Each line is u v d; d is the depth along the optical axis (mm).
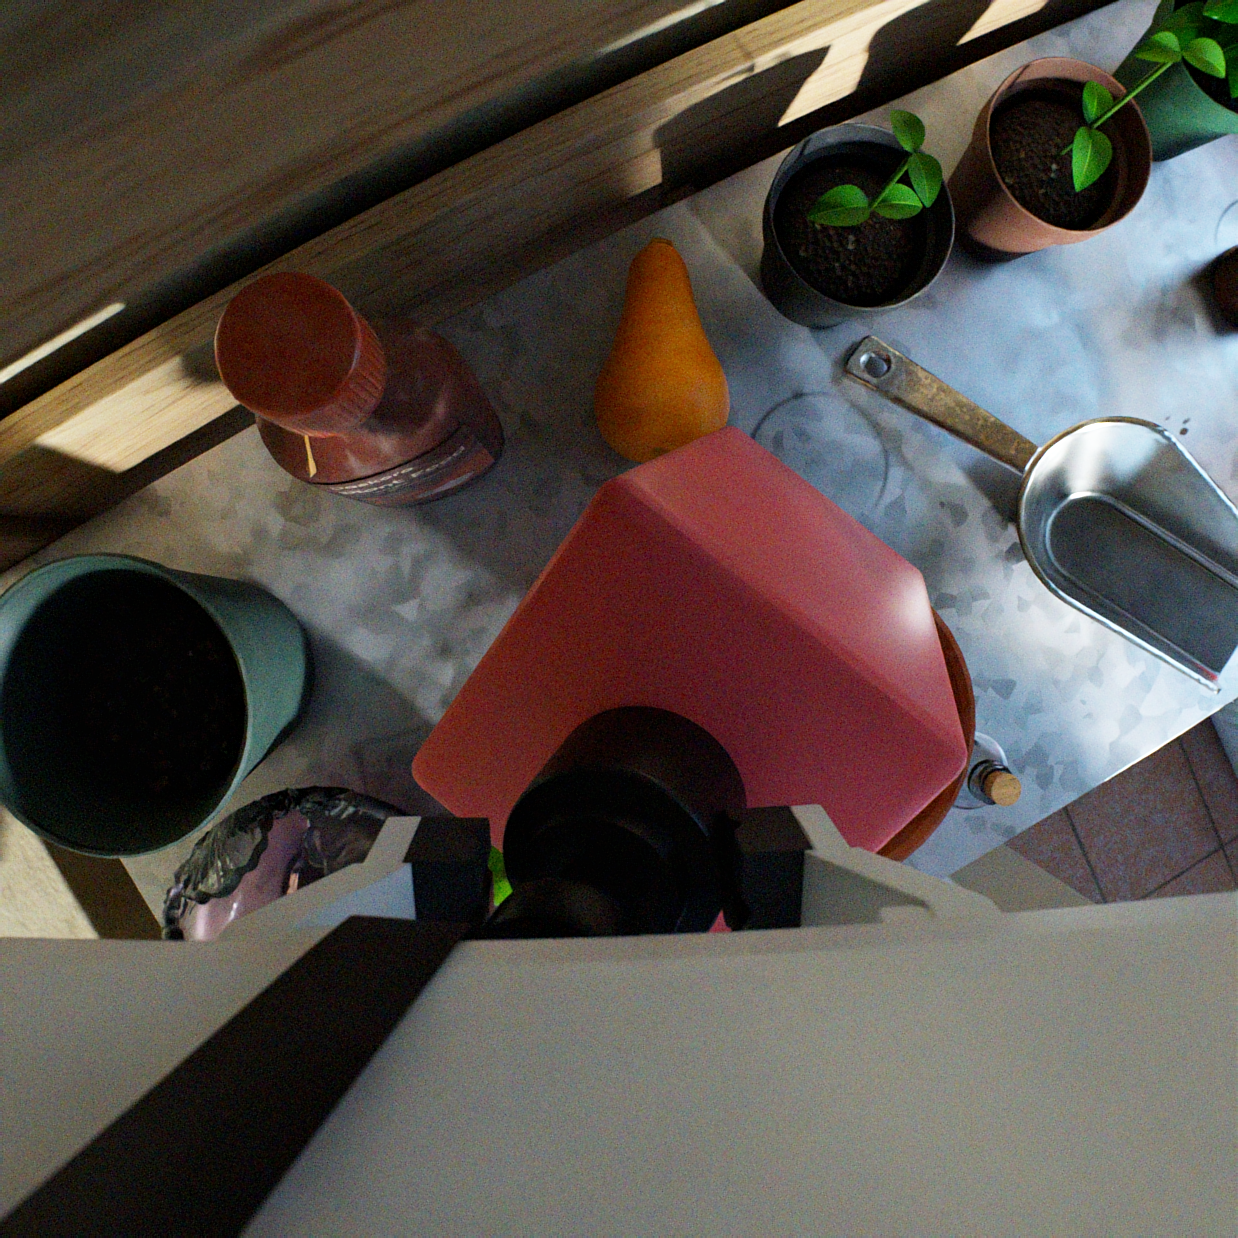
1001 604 466
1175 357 464
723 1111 52
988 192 385
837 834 111
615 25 52
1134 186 386
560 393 446
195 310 351
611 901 100
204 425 441
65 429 355
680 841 115
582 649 142
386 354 259
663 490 143
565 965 68
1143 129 376
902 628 171
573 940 73
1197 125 401
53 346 348
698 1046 58
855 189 355
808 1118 51
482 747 155
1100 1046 56
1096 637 471
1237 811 1399
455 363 297
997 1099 51
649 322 399
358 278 374
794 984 65
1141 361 463
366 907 97
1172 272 462
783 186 385
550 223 427
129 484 461
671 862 112
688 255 446
